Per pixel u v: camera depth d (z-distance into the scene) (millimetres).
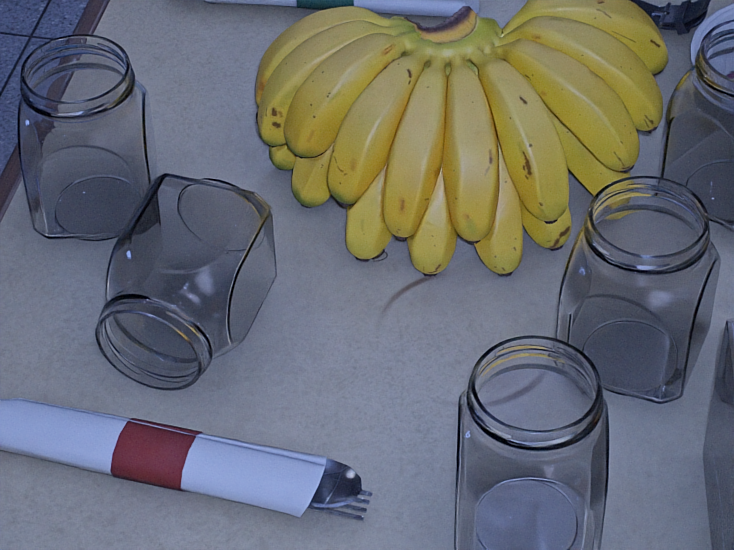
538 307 1024
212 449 929
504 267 1028
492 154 1001
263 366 997
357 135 1012
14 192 1099
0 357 1005
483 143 1000
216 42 1194
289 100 1049
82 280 1045
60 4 2452
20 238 1069
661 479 939
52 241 1067
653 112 1030
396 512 927
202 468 923
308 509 929
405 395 981
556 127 1046
